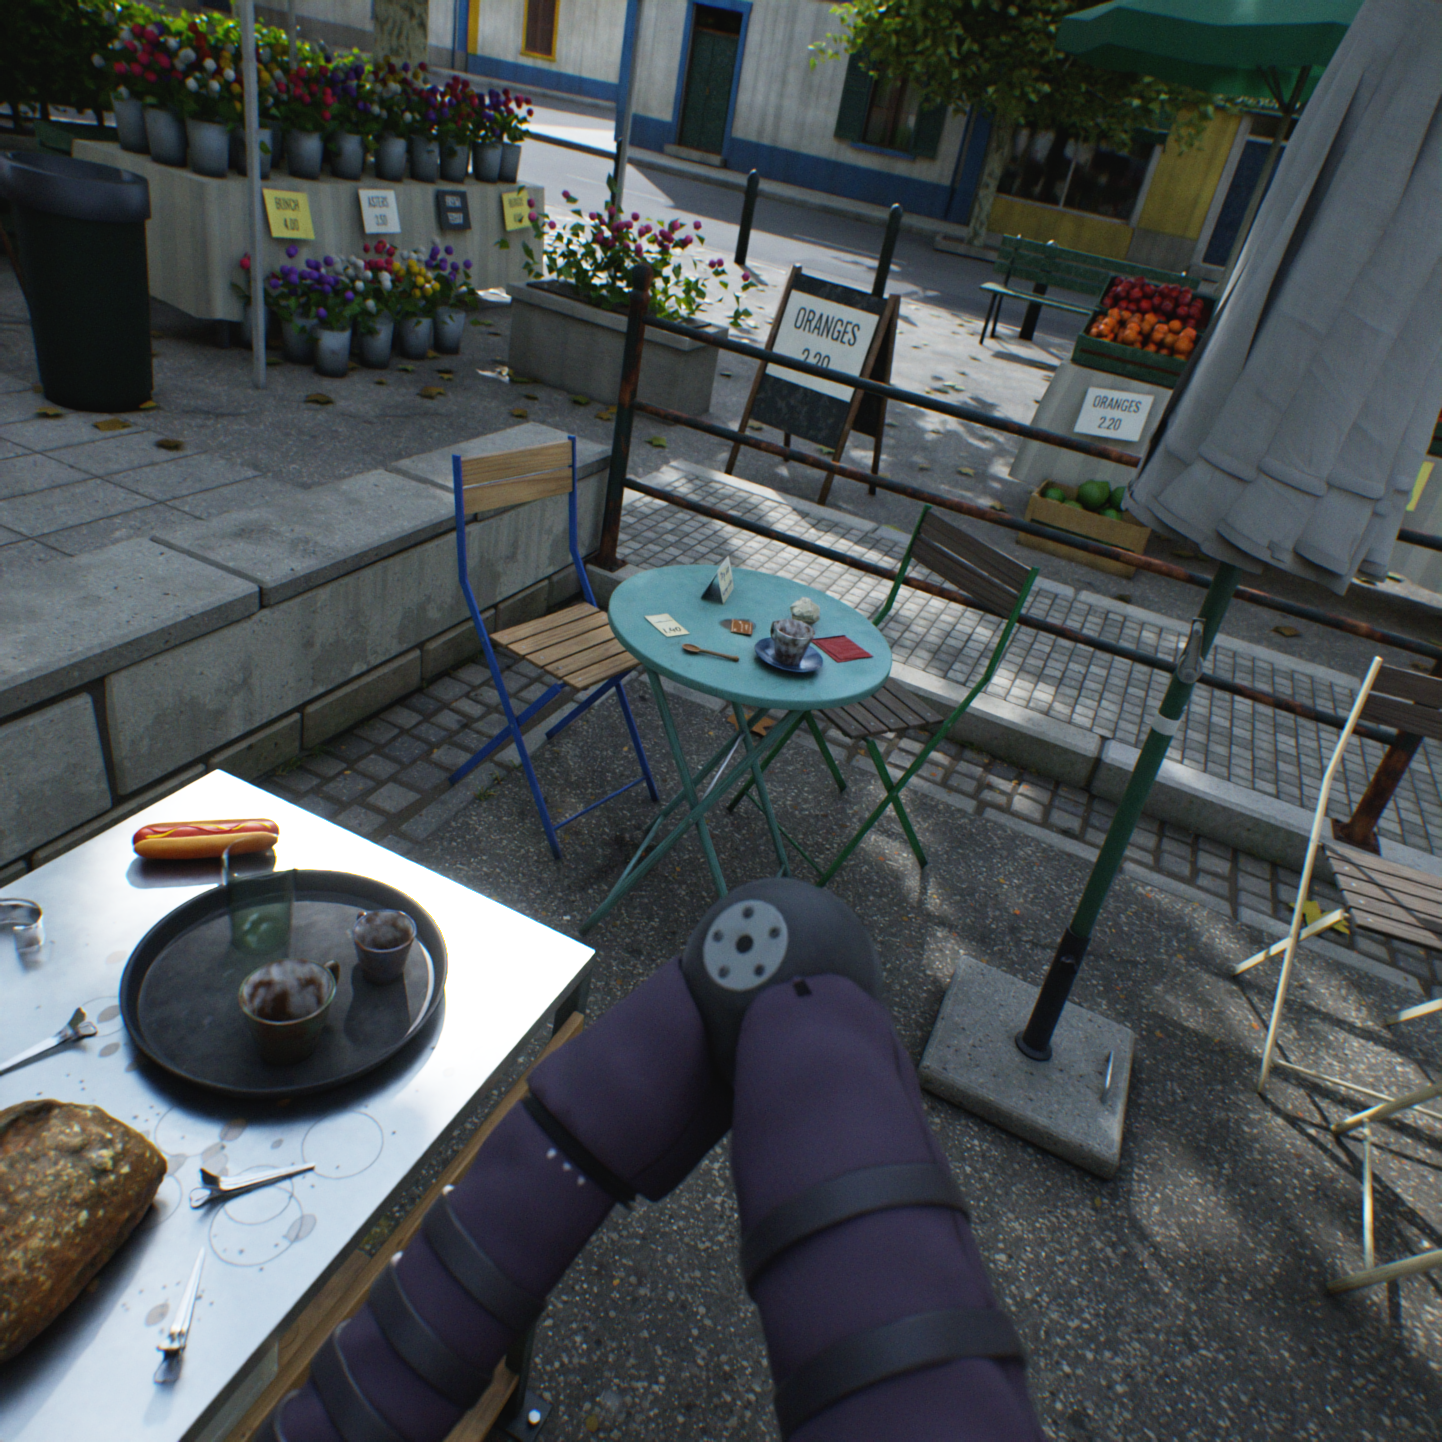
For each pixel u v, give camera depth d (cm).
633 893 260.3
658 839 280.3
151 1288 83.7
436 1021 109.9
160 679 232.3
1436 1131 244.1
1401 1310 203.6
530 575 361.7
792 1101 45.1
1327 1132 237.1
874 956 52.4
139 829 121.6
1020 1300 189.1
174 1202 89.6
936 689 357.8
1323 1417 183.4
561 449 272.3
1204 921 295.0
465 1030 109.6
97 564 242.9
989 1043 231.2
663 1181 50.7
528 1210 49.0
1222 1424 178.3
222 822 125.4
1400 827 335.0
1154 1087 238.5
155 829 121.9
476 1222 49.3
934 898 280.9
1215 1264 203.1
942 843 303.2
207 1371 79.6
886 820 307.9
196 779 251.3
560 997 116.5
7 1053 98.6
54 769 215.7
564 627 270.9
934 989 251.5
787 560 434.3
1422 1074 259.1
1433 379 157.2
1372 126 148.1
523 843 269.0
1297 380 156.2
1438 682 240.0
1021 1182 210.1
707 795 219.2
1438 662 298.4
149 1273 84.6
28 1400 77.0
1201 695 393.0
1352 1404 186.4
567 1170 49.5
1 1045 99.2
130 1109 95.9
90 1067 98.8
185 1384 78.7
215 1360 80.3
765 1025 47.5
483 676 335.5
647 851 275.2
